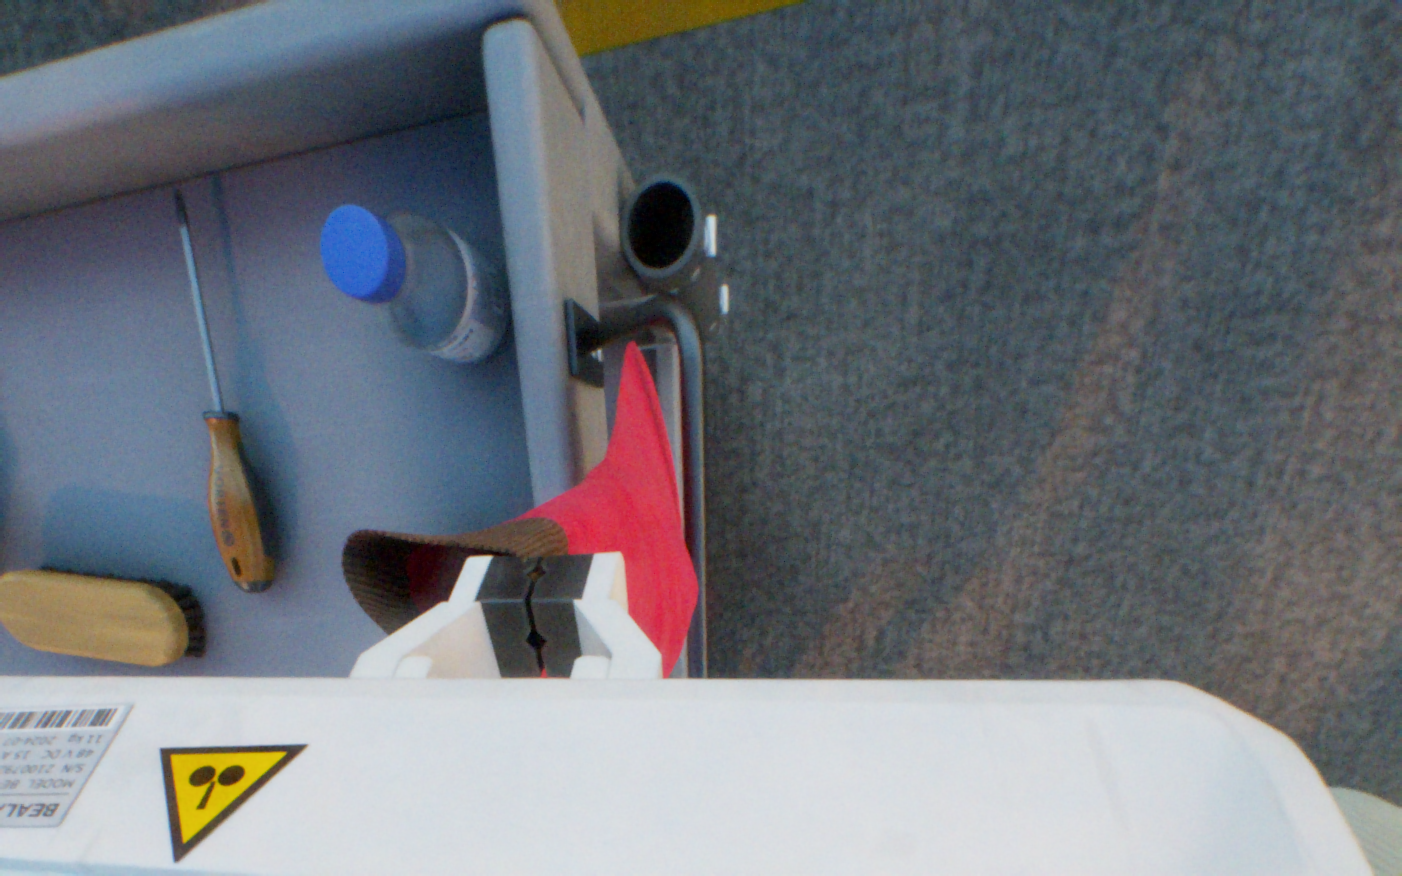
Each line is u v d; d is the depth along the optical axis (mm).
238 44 288
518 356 322
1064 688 91
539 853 86
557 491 343
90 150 334
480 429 400
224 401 419
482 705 102
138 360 418
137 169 357
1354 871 68
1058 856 77
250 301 392
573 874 84
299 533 447
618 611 125
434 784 95
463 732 100
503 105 281
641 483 229
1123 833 77
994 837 79
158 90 301
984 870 77
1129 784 81
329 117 328
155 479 449
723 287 650
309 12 280
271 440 425
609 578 132
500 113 283
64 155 336
